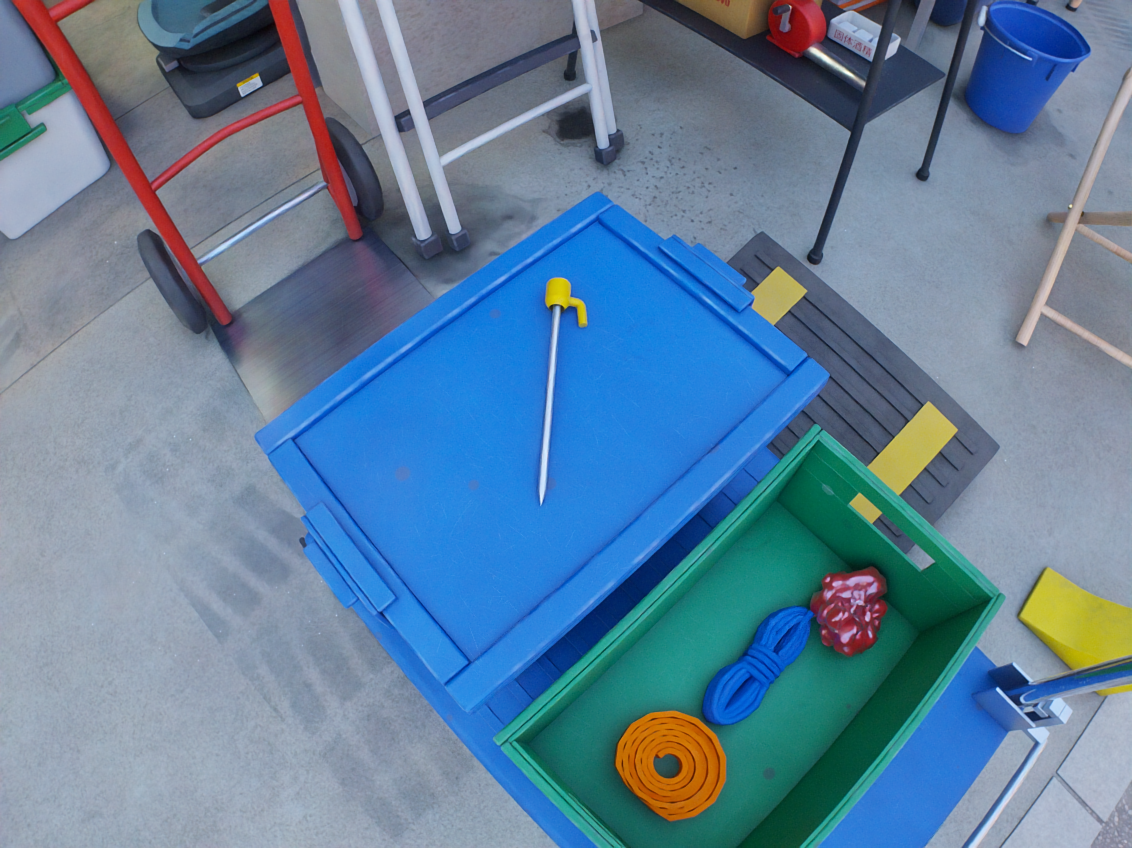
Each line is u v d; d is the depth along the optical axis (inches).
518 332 23.76
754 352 23.29
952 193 48.61
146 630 34.01
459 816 30.08
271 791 30.32
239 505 37.56
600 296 24.41
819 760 24.54
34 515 37.08
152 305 44.48
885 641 26.86
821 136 51.18
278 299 43.92
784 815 22.12
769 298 39.65
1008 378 40.78
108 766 30.25
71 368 42.24
